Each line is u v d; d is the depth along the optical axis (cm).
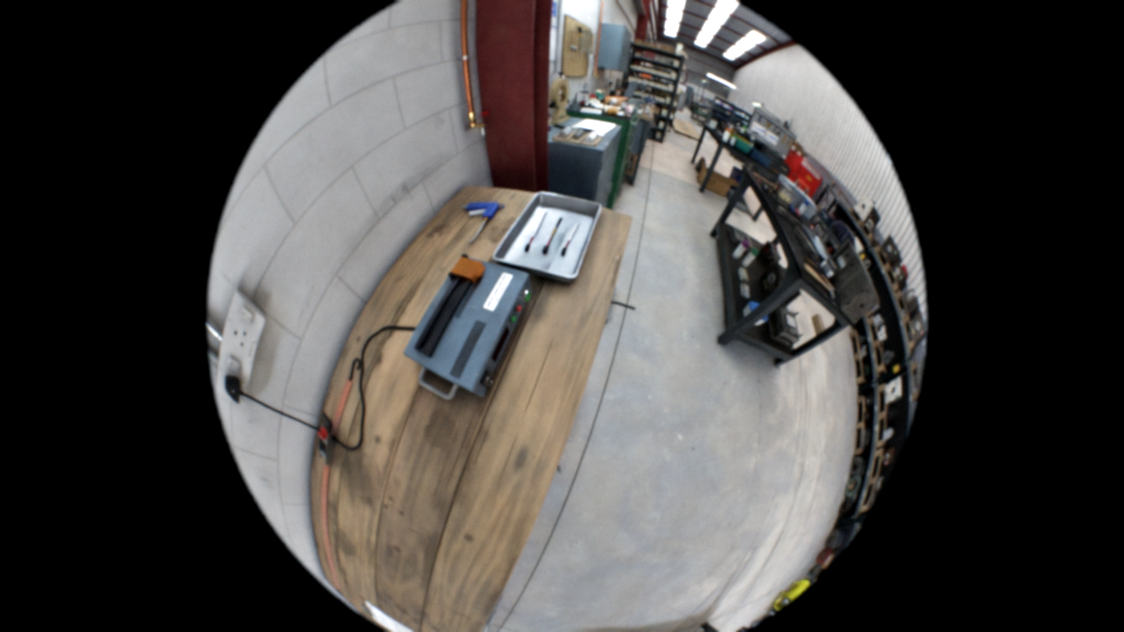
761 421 114.6
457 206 67.2
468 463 34.5
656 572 67.8
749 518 78.1
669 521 87.9
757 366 134.8
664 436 114.1
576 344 46.8
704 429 115.1
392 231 51.8
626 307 142.8
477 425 38.2
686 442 111.9
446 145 55.0
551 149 92.1
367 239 43.4
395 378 40.5
